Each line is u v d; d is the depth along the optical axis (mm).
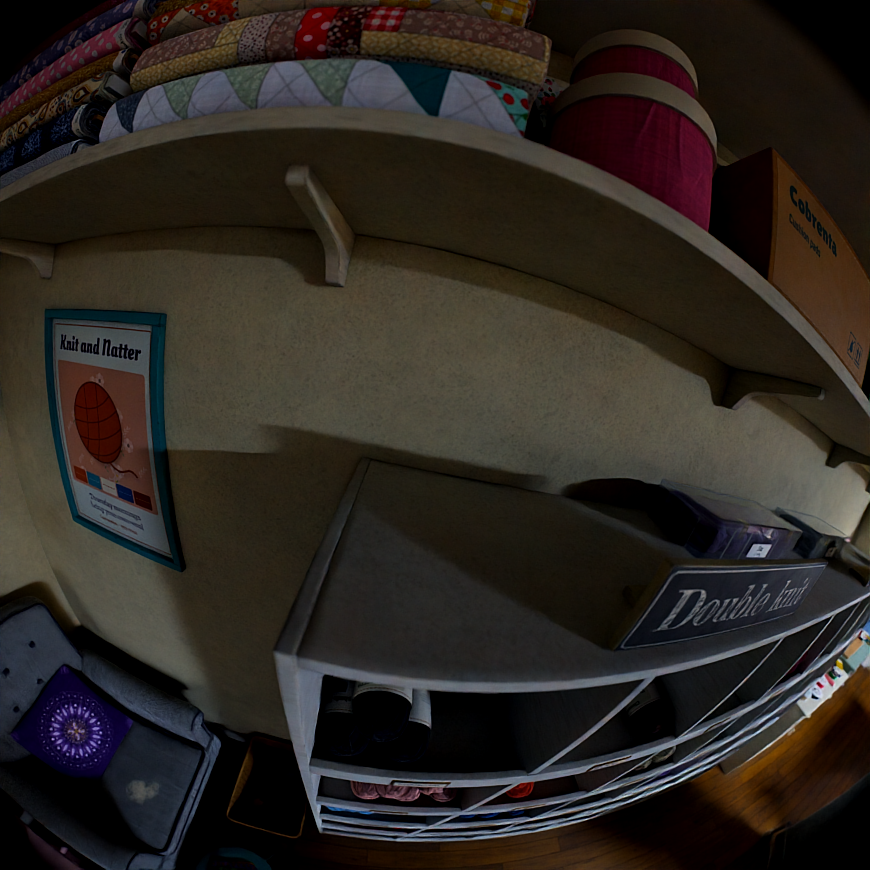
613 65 149
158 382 442
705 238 164
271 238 392
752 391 403
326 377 466
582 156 191
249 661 716
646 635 204
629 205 161
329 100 146
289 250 400
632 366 462
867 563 435
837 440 475
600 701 232
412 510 382
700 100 233
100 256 366
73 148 125
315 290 423
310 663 168
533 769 272
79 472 510
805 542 430
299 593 218
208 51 111
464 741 345
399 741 290
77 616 740
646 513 531
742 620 218
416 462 513
